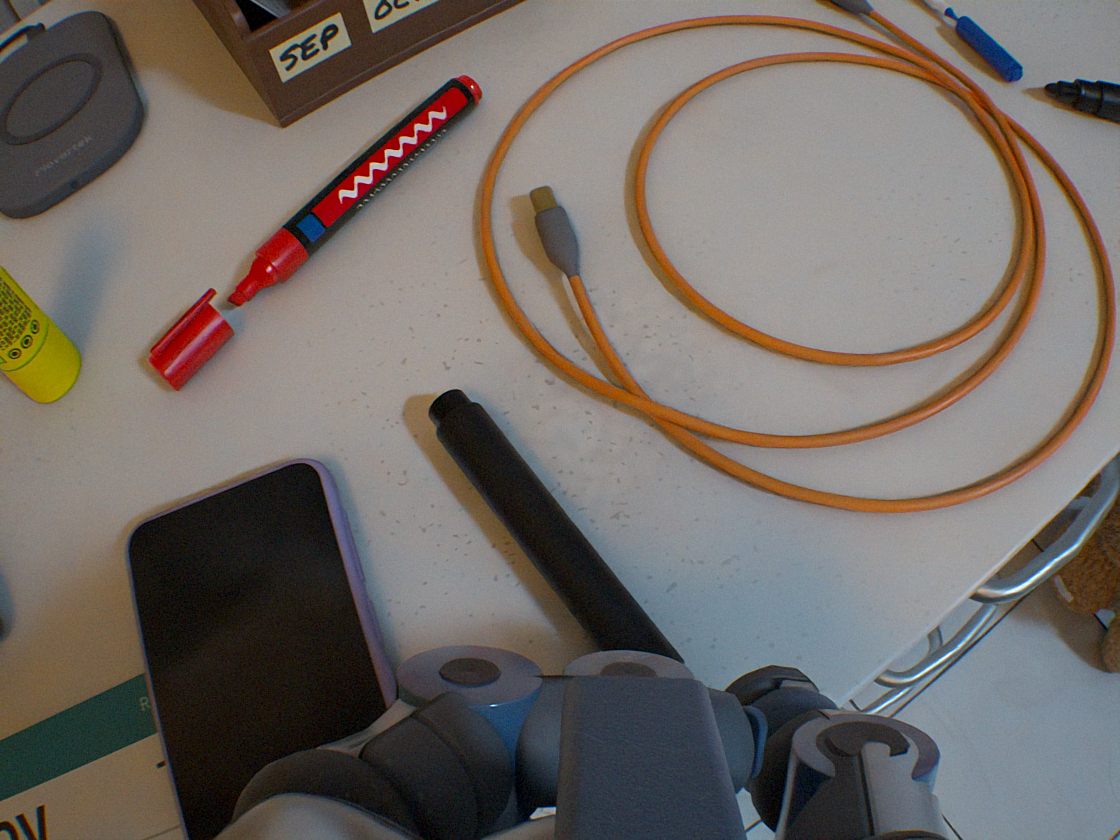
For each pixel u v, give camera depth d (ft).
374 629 0.828
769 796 0.499
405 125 1.086
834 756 0.464
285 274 1.031
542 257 1.040
